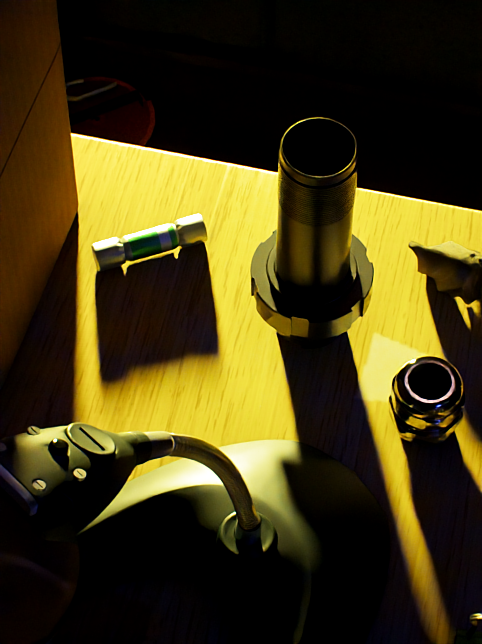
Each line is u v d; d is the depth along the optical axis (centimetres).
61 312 85.9
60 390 83.6
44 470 58.6
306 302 81.5
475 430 82.9
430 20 202.2
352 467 81.8
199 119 183.1
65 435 60.4
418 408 79.8
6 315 81.4
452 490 81.2
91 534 78.0
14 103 75.5
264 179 90.4
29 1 74.3
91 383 83.9
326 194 75.7
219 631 77.4
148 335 85.3
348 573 77.2
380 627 77.6
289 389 83.9
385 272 87.5
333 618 76.0
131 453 62.1
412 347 85.3
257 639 75.7
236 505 73.2
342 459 82.0
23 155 78.4
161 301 86.4
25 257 82.2
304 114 183.7
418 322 86.0
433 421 80.2
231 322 85.8
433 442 81.7
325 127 77.0
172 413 83.1
